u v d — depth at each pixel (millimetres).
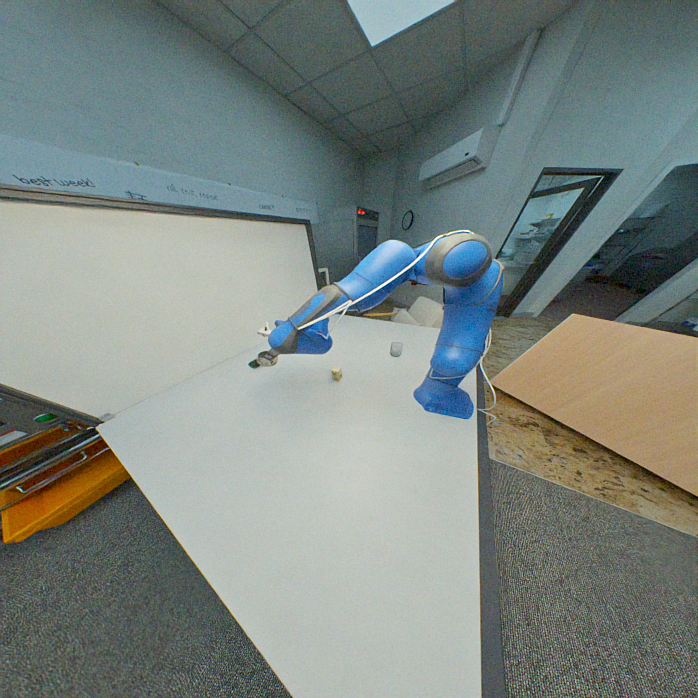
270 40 1230
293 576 348
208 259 807
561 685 552
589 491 964
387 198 3153
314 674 268
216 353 990
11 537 732
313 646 286
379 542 383
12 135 837
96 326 608
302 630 299
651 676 558
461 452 538
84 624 679
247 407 727
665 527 835
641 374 938
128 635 655
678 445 866
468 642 284
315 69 1446
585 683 553
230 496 466
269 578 347
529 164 1566
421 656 276
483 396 728
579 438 1216
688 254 3301
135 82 1049
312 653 281
